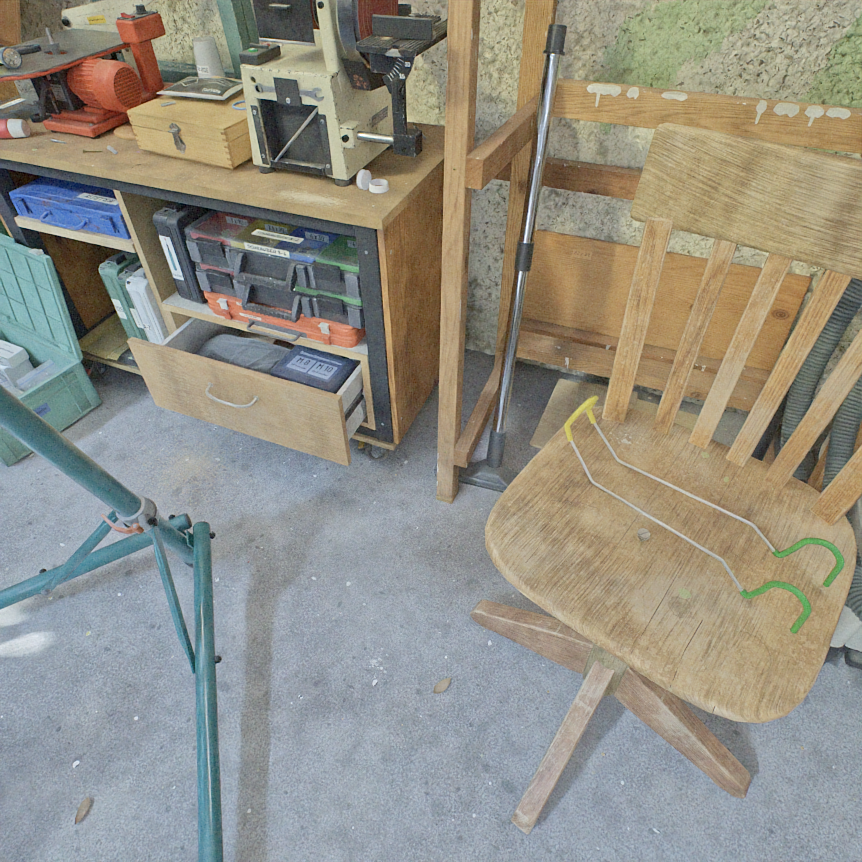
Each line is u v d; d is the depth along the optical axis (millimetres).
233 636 1280
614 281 1576
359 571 1388
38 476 1606
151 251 1446
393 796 1064
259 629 1290
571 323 1677
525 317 1728
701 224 747
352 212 1094
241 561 1411
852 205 658
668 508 816
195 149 1226
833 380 740
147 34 1390
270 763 1105
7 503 1543
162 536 1238
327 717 1161
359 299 1357
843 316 968
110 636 1283
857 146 1046
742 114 1079
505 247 1584
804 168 670
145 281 1492
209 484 1579
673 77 1267
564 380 1841
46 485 1584
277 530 1472
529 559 758
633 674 1020
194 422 1746
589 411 855
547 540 779
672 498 828
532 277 1654
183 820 1043
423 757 1108
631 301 826
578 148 1434
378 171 1224
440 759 1106
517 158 1421
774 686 642
